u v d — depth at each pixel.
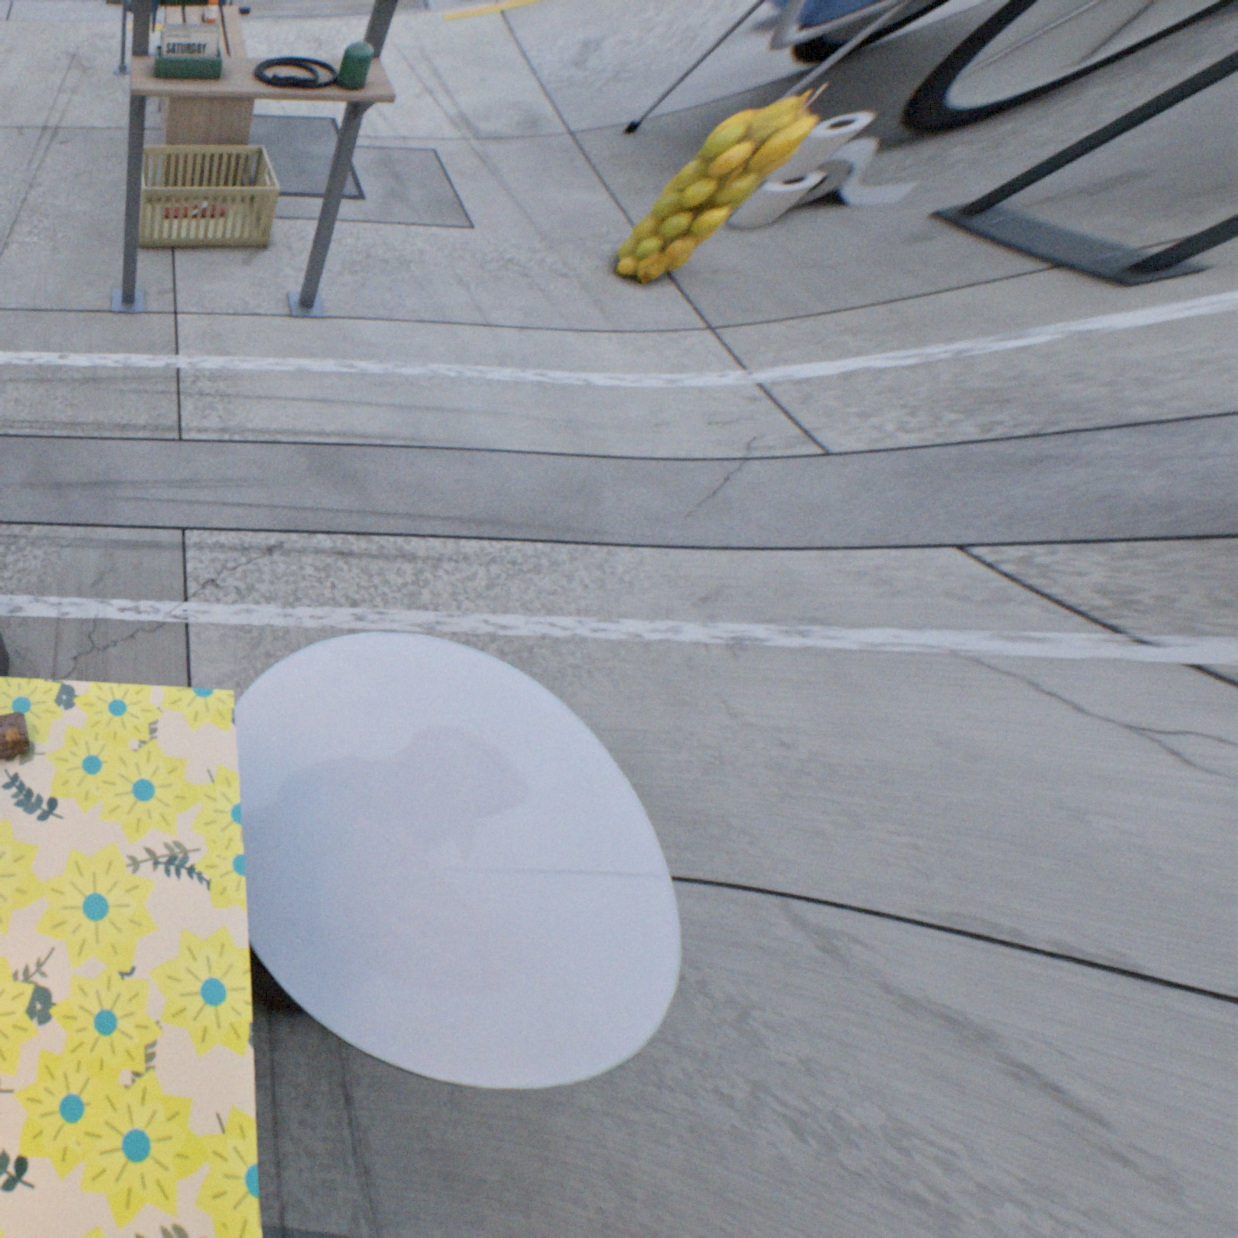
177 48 1.914
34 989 0.758
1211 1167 1.439
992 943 1.563
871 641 1.901
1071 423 2.264
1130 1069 1.485
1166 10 2.960
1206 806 1.718
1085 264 2.583
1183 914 1.614
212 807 0.861
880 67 3.356
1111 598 1.966
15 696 0.944
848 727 1.774
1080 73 3.010
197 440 2.341
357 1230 1.260
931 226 2.793
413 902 1.064
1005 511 2.113
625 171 3.252
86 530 2.144
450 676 1.269
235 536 2.122
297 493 2.209
